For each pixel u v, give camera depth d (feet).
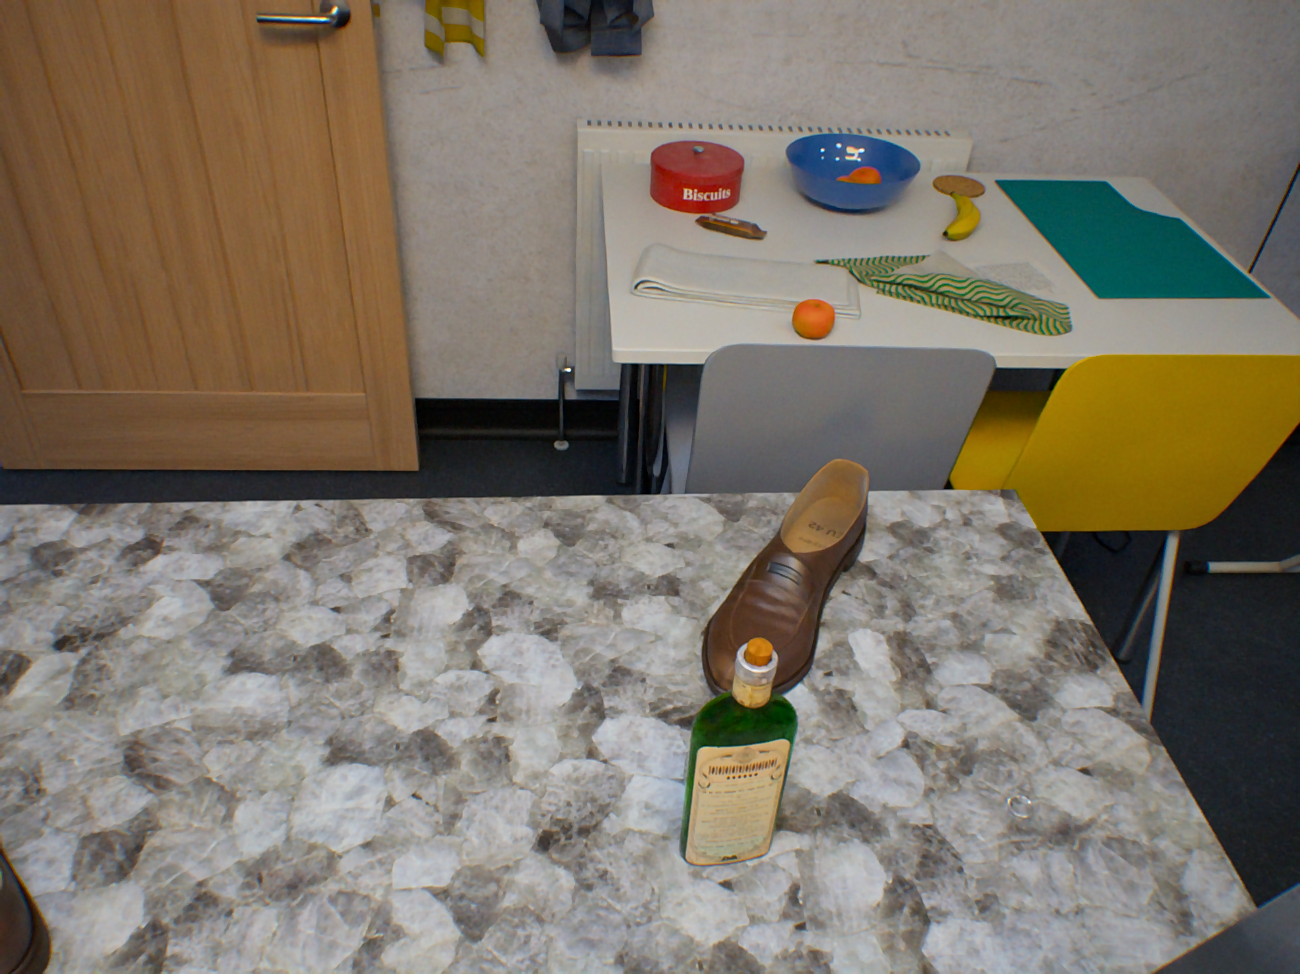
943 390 4.737
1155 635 6.141
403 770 2.784
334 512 3.584
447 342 7.954
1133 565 7.618
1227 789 6.111
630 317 5.210
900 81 6.950
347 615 3.212
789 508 3.726
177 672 3.005
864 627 3.284
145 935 2.400
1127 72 7.003
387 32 6.573
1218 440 5.071
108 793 2.685
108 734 2.826
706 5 6.587
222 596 3.248
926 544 3.611
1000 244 6.095
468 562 3.424
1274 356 4.638
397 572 3.371
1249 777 6.186
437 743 2.858
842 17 6.680
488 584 3.349
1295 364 4.687
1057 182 6.853
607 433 8.515
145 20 5.973
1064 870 2.651
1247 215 7.700
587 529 3.582
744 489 5.266
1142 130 7.255
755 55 6.792
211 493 7.723
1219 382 4.748
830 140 6.605
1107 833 2.743
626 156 6.862
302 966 2.363
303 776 2.754
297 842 2.603
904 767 2.874
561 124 6.991
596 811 2.716
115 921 2.422
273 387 7.508
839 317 5.312
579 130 6.754
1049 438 4.978
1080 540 7.808
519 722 2.927
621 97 6.906
